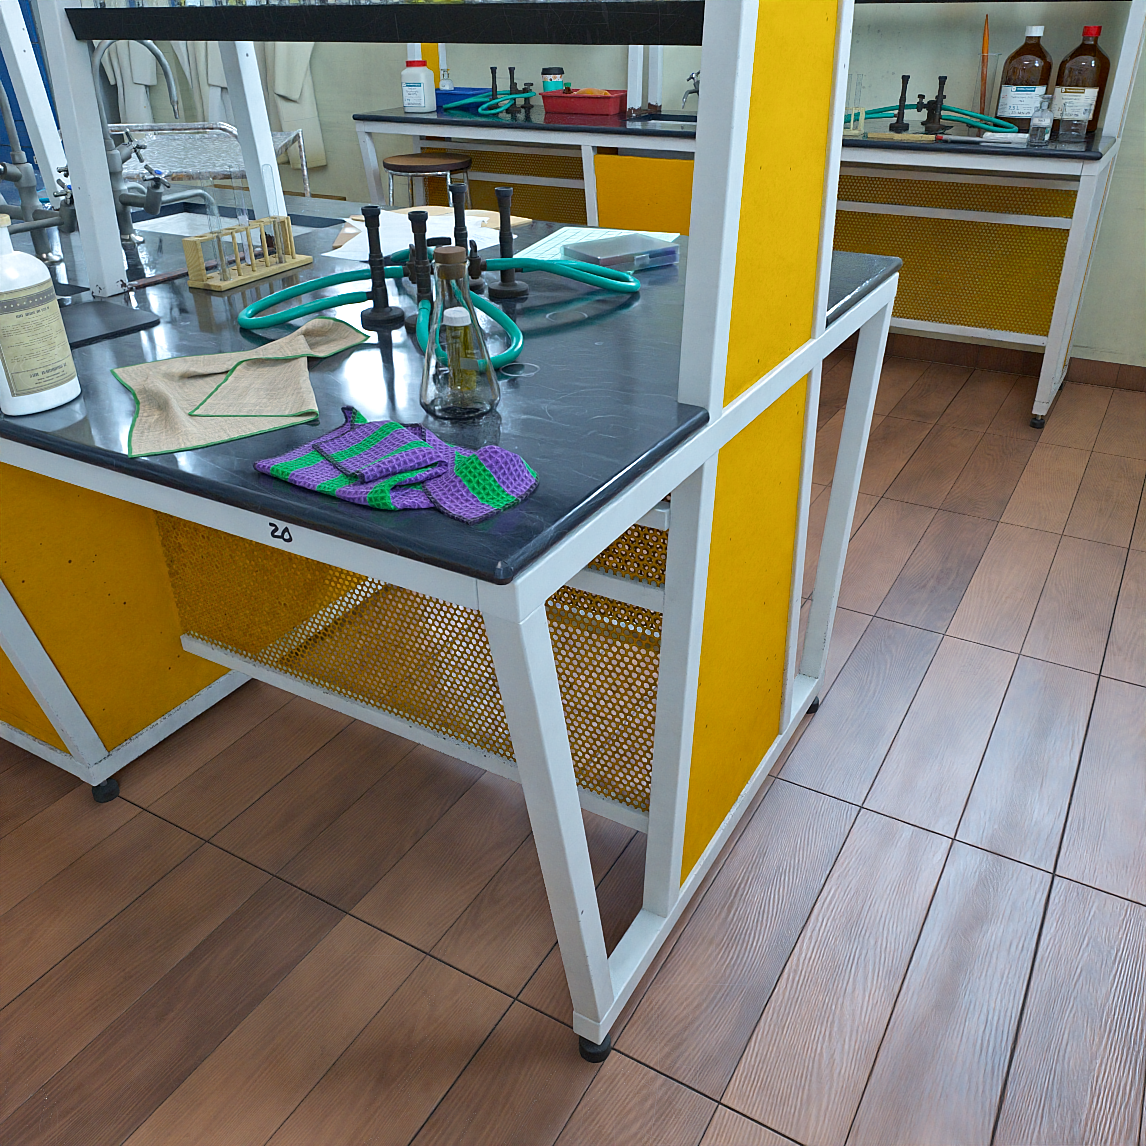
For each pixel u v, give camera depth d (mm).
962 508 2663
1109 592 2286
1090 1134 1212
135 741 1756
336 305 1338
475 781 1771
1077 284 3095
